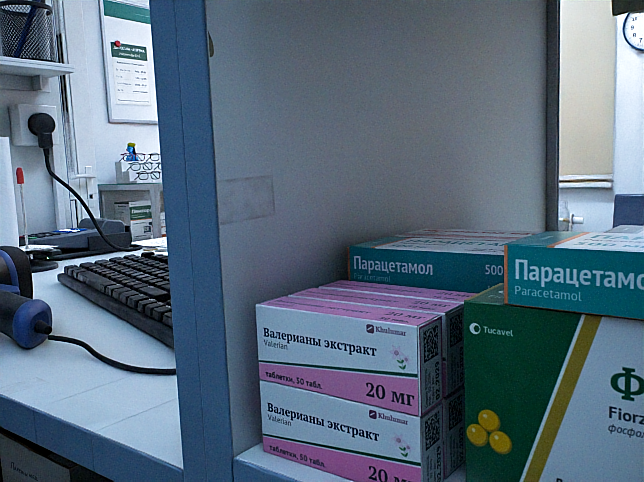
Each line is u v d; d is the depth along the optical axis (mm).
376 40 326
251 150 254
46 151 1010
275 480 237
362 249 292
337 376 227
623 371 177
